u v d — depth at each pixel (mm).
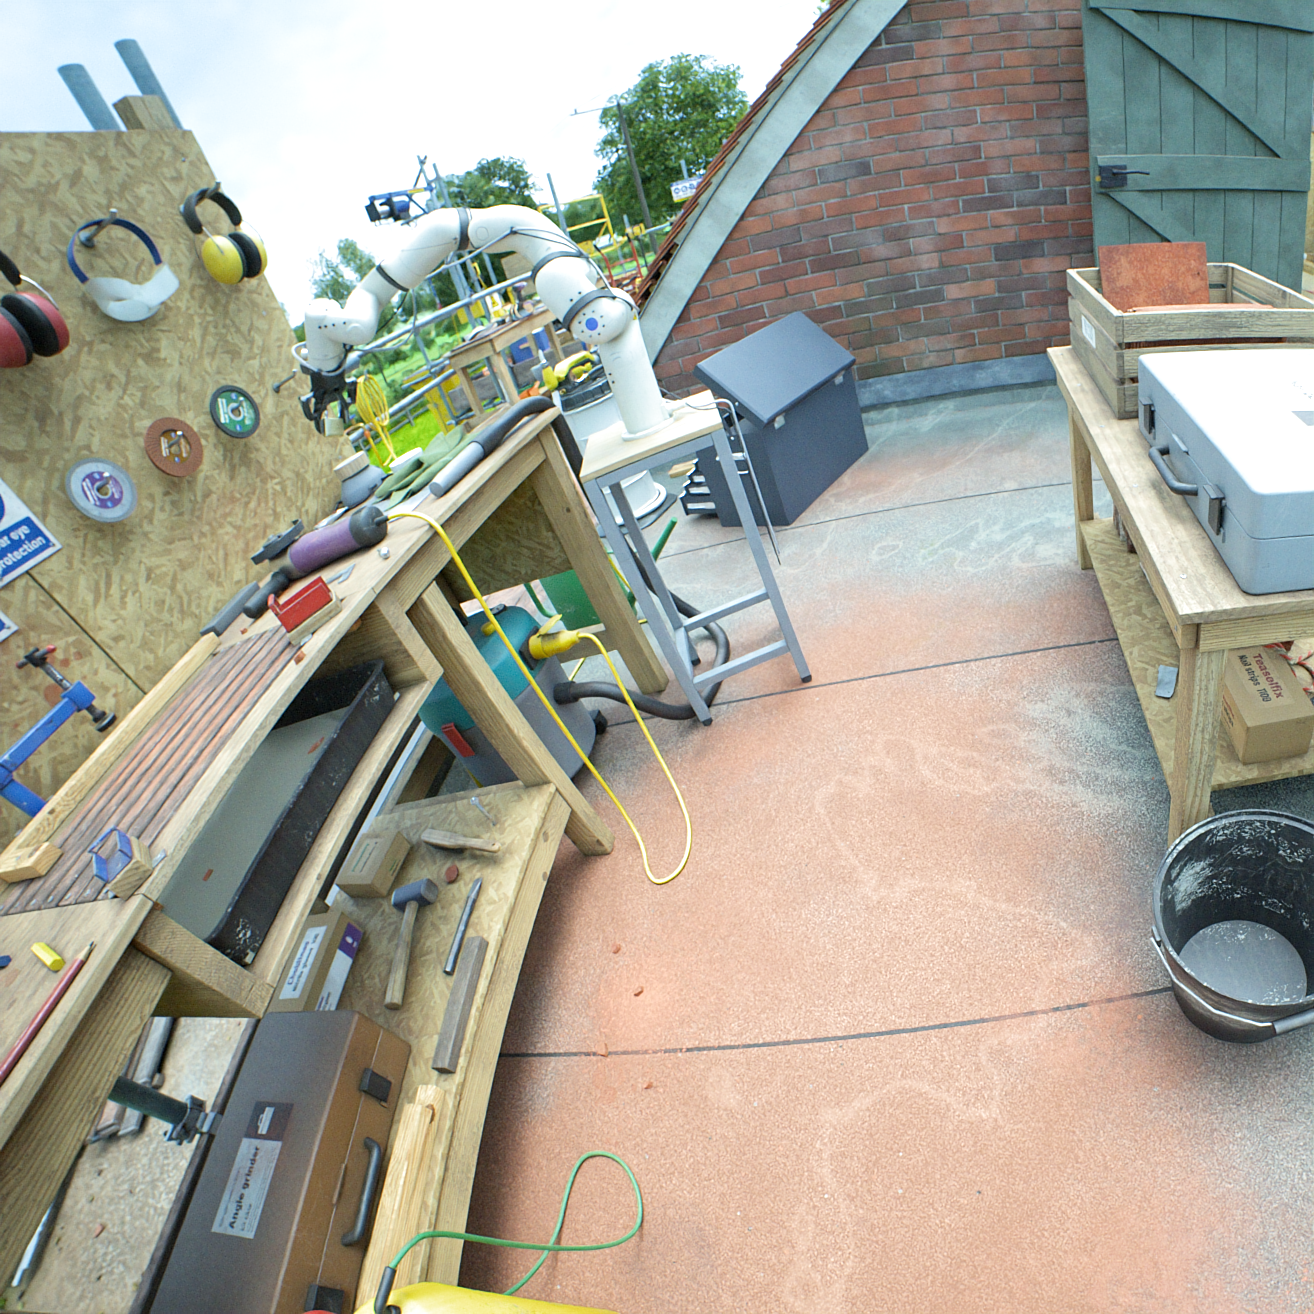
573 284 934
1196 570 861
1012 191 2389
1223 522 840
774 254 2387
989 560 2066
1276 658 1289
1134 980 1146
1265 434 827
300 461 950
